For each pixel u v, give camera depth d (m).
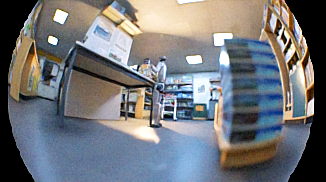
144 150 0.593
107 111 1.818
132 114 3.443
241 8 1.087
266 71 0.290
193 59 4.052
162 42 3.157
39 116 0.407
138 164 0.393
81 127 0.782
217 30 2.169
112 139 0.704
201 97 4.878
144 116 3.303
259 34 1.516
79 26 1.912
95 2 1.265
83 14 1.504
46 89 2.332
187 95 4.905
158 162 0.439
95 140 0.577
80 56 0.911
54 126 0.462
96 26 1.425
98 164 0.299
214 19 1.814
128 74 1.406
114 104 1.983
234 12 1.327
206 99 4.744
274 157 0.153
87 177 0.181
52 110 0.986
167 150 0.628
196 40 2.830
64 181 0.081
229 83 0.415
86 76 1.418
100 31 1.540
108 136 0.758
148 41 3.135
